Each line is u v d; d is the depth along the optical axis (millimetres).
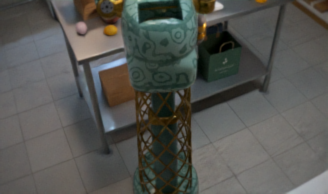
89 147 2446
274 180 2232
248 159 2352
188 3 1204
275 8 3662
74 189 2213
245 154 2382
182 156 2139
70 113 2672
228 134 2506
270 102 2714
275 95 2765
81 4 1934
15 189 2207
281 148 2407
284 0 2147
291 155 2363
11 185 2228
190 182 1978
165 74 1238
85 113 2670
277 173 2268
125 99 2415
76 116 2650
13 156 2393
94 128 2566
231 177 2260
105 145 2327
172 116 1433
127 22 1176
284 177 2244
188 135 1572
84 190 2208
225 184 2224
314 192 1198
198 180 2102
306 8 3550
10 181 2251
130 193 2192
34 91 2849
